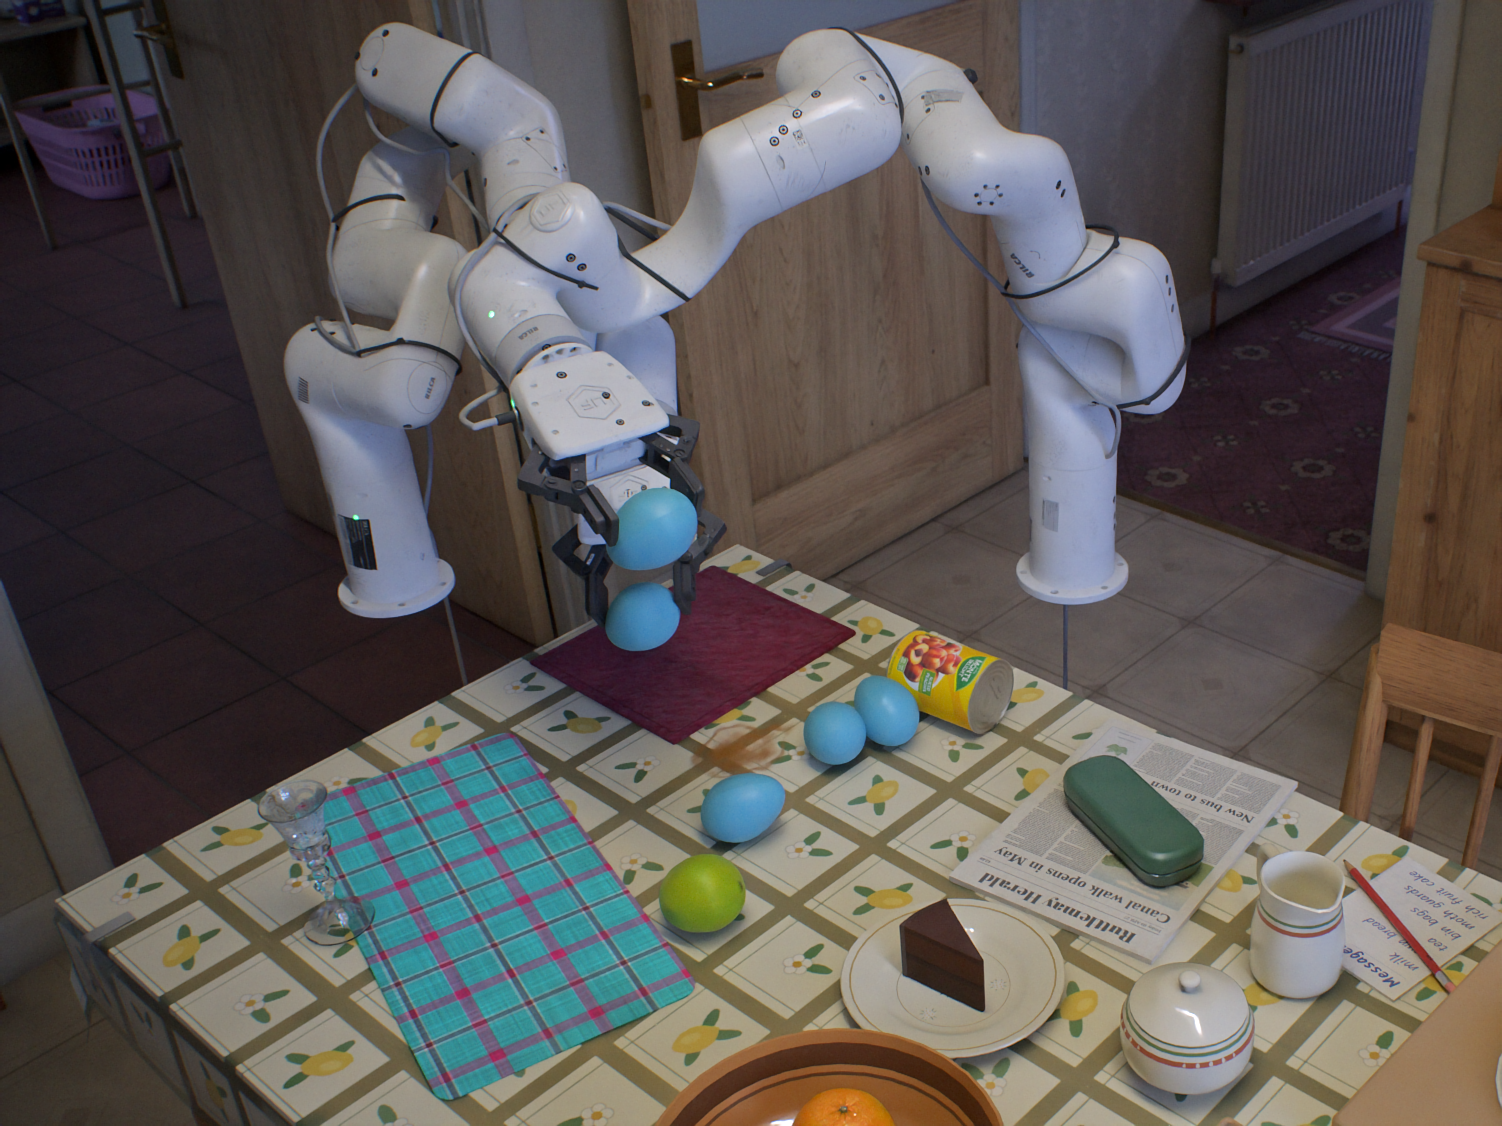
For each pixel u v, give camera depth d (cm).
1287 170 432.8
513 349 136.5
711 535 153.0
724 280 290.5
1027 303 165.5
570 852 151.5
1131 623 323.5
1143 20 379.6
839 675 174.9
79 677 314.6
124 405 417.1
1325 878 134.1
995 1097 126.7
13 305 475.7
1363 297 458.2
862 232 314.6
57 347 449.2
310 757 292.2
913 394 341.8
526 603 314.2
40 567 349.8
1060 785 157.6
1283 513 358.8
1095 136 380.6
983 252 343.2
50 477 384.6
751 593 188.3
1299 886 136.3
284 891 147.9
